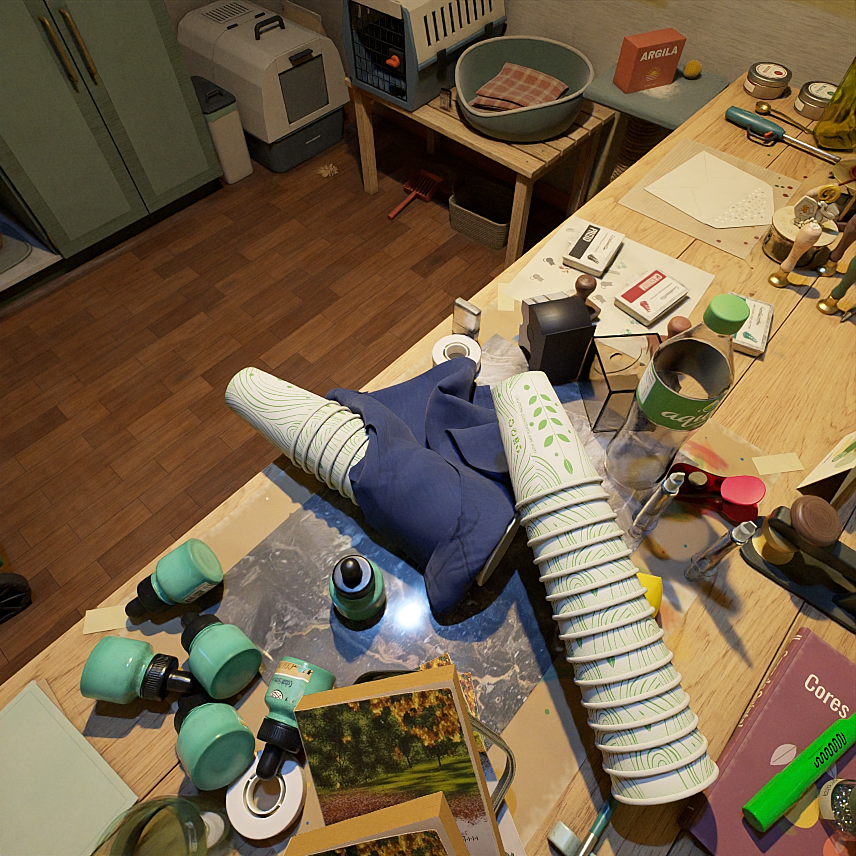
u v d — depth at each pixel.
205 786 0.424
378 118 2.384
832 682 0.491
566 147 1.572
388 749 0.352
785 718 0.475
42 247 1.797
